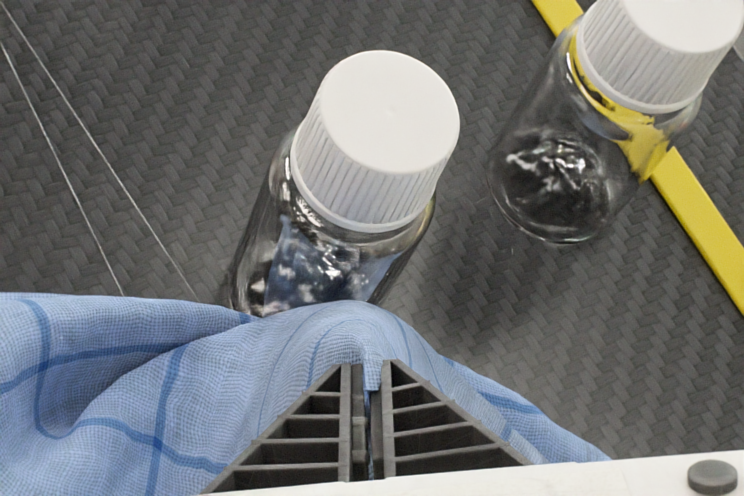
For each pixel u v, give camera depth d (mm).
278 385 340
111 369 397
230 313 408
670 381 457
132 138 451
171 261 433
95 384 397
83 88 454
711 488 210
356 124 361
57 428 390
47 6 463
